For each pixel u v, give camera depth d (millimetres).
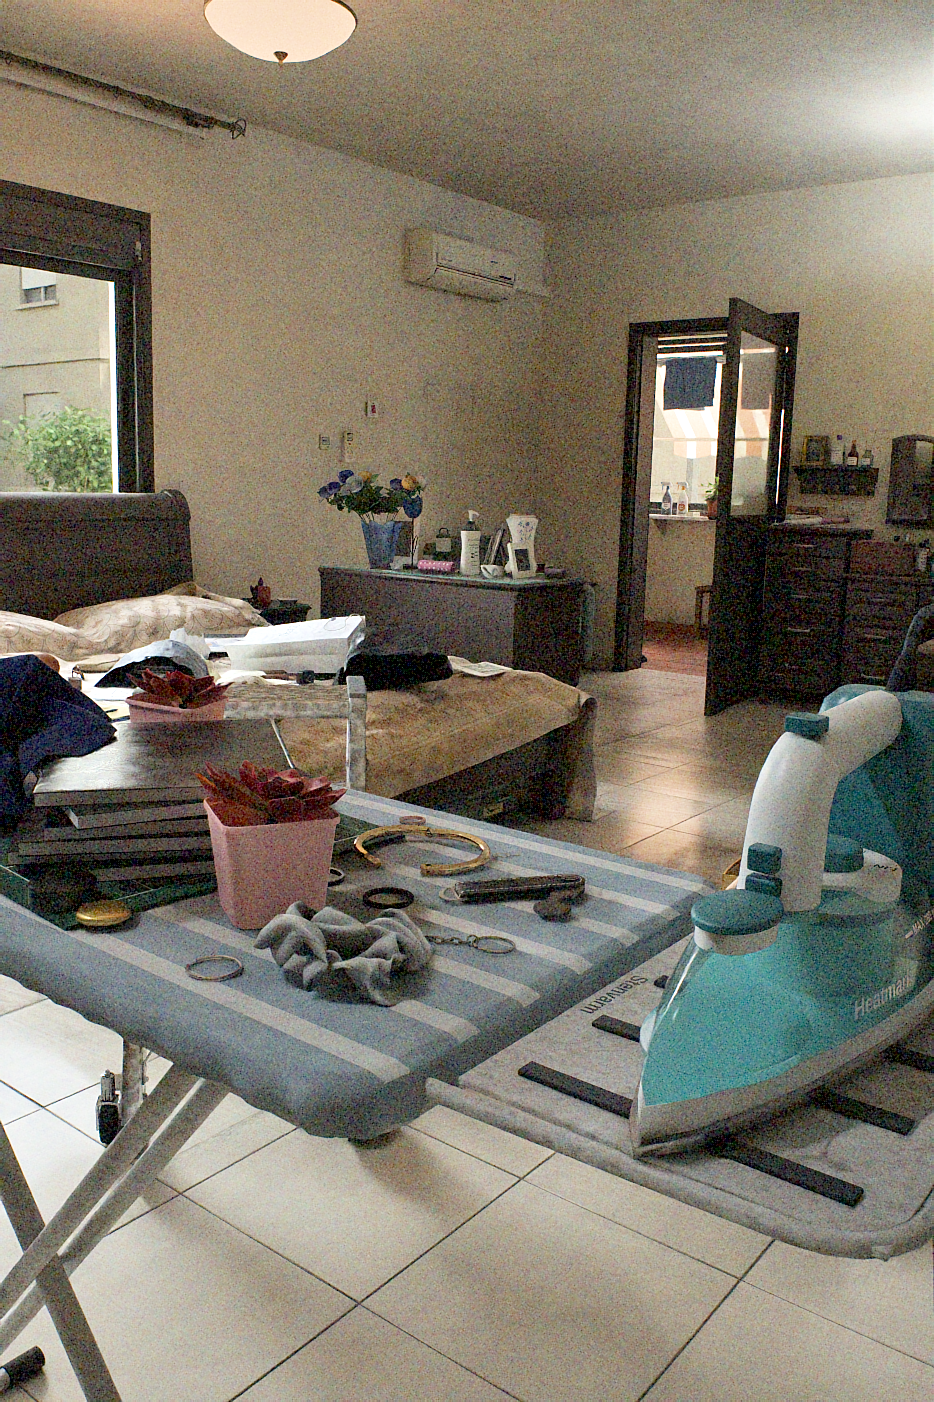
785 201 6317
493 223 6881
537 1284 1683
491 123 5290
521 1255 1748
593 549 7375
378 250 6150
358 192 5976
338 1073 510
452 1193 1900
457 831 833
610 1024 582
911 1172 463
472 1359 1531
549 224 7264
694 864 3620
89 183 4758
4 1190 1070
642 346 7023
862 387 6193
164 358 5174
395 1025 556
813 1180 452
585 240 7121
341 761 3077
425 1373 1505
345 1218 1827
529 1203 1879
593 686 6819
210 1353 1528
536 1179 1946
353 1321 1597
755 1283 1696
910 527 6133
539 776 4157
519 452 7395
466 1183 1929
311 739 3077
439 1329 1586
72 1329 1036
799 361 6389
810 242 6262
